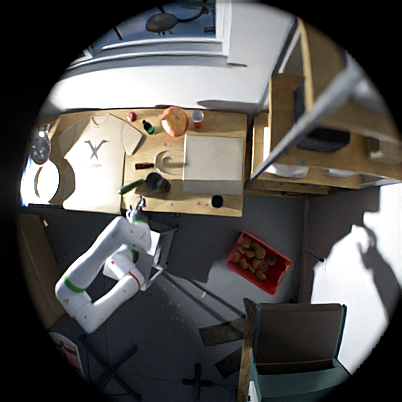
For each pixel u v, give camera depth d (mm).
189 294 2111
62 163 1211
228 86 979
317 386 997
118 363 2016
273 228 2111
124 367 2111
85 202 1199
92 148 1206
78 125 1207
